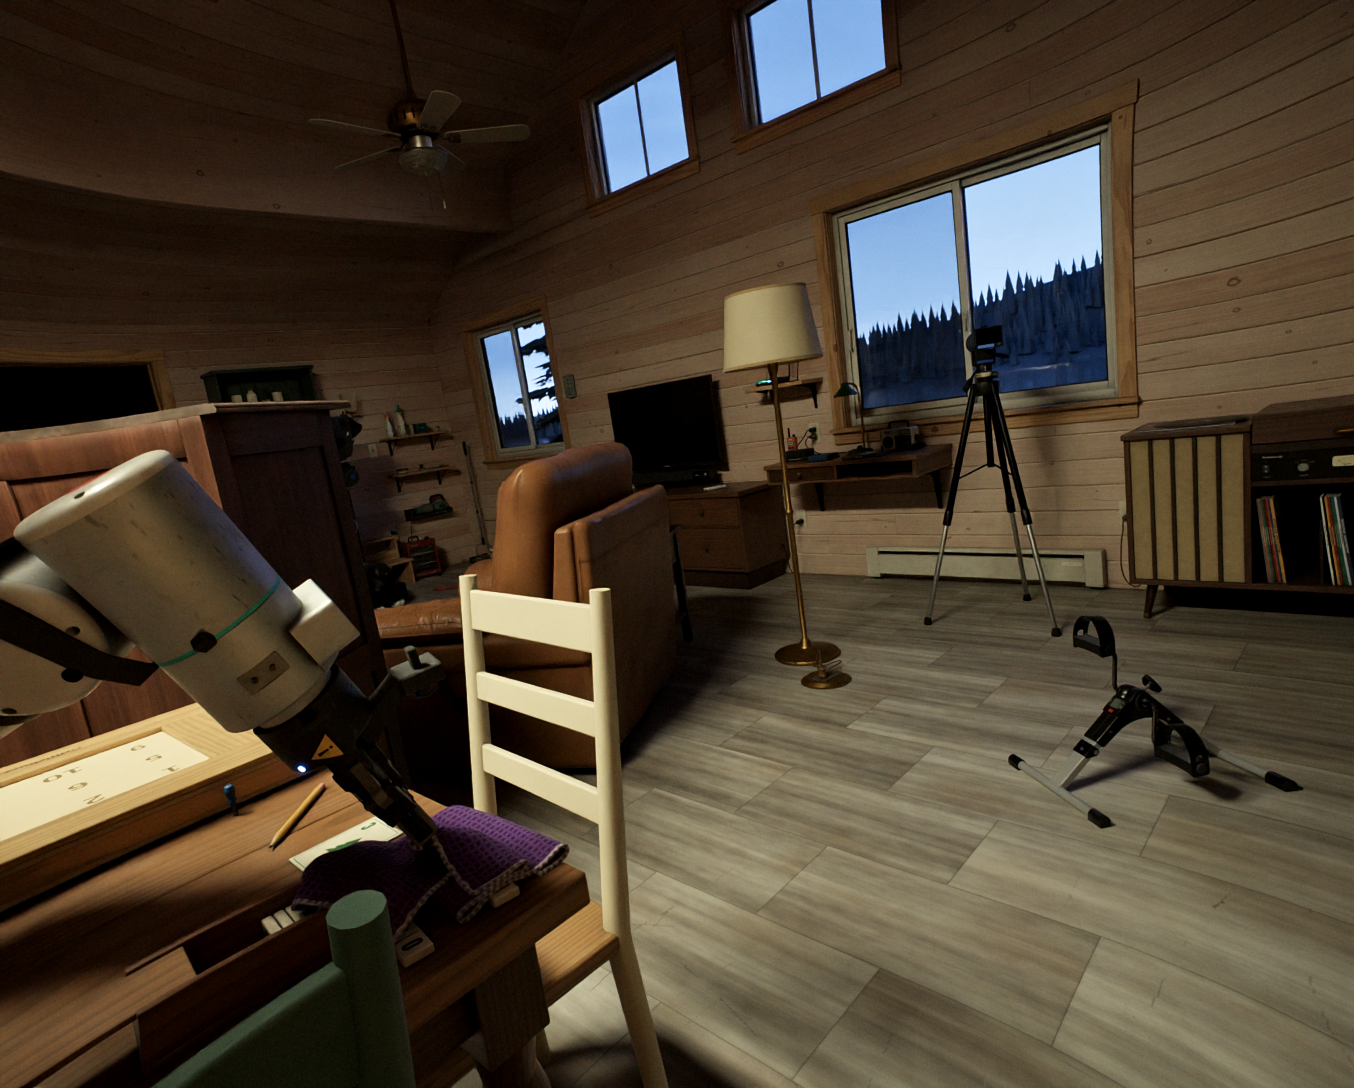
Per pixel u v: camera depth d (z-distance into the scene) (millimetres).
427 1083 842
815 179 4167
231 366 5869
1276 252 2996
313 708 578
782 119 4173
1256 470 2798
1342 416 2629
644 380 5361
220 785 882
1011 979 1429
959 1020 1357
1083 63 3259
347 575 1800
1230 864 1667
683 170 4723
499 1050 647
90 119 4127
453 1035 640
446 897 633
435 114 3708
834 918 1661
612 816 1020
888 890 1726
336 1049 374
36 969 671
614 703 1014
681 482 5266
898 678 2917
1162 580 3072
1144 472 3036
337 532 1782
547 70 5266
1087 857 1737
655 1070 1081
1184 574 3022
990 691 2687
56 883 785
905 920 1623
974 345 3044
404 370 6866
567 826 2203
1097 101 3234
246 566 543
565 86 5242
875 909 1670
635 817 2194
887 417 4259
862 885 1756
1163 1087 1229
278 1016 350
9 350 5004
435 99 3566
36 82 4026
